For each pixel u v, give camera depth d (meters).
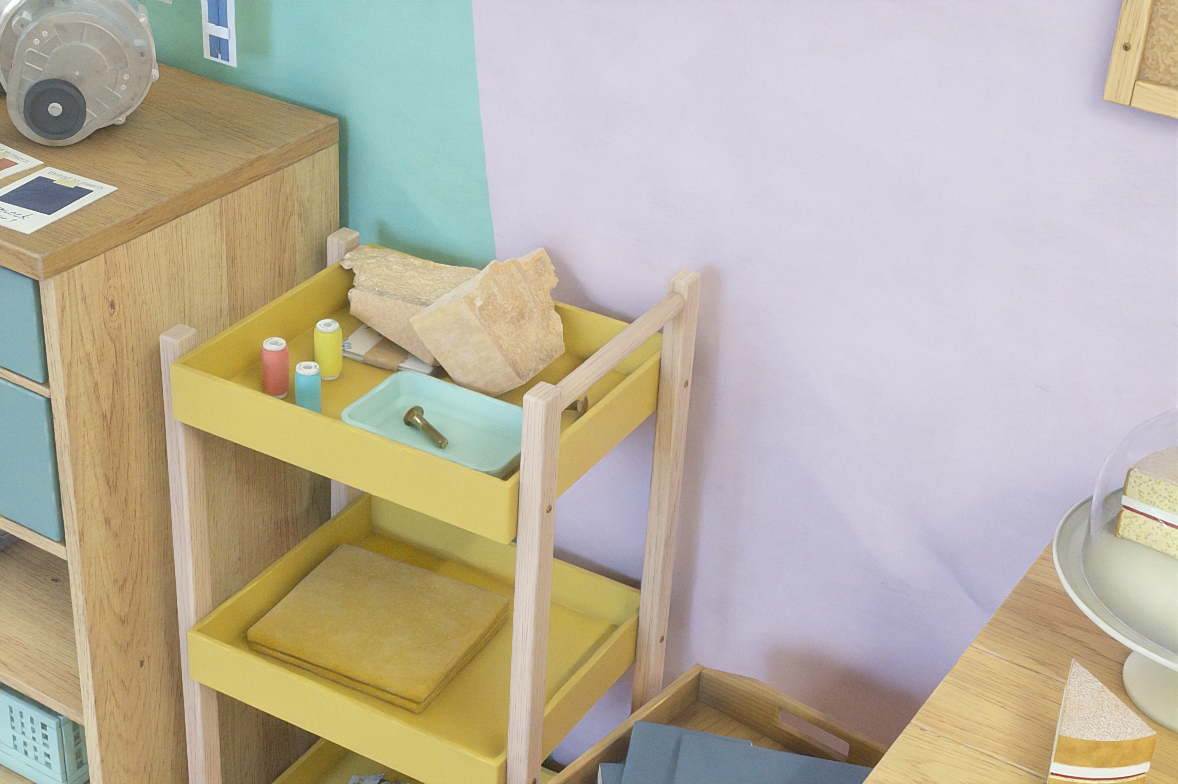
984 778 1.412
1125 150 1.589
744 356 1.893
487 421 1.824
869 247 1.763
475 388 1.851
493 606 2.065
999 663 1.534
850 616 1.954
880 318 1.788
